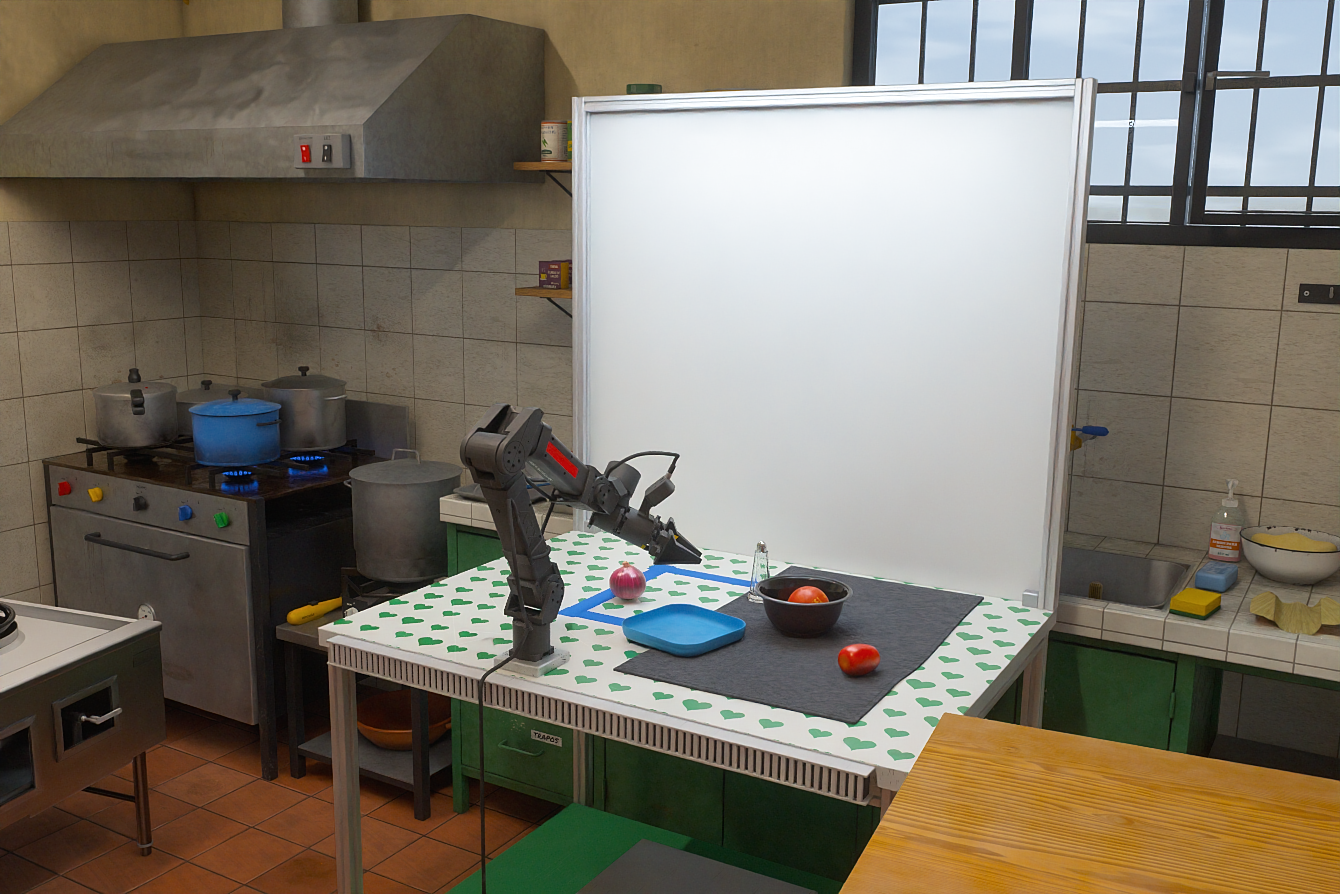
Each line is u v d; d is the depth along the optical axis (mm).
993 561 2401
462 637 2152
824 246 2472
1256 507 2733
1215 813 1357
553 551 2687
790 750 1729
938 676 2000
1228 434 2739
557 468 1986
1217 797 1394
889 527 2498
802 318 2521
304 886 3016
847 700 1888
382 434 3944
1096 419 2878
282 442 3758
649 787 3034
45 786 2776
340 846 2268
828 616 2128
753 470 2633
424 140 3112
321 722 3962
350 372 4068
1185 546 2822
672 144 2606
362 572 3457
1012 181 2269
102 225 4030
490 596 2377
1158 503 2837
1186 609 2338
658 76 3321
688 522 2735
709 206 2586
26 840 3216
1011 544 2378
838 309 2479
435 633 2170
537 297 3636
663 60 3306
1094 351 2856
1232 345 2706
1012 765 1468
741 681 1958
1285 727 2774
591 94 3436
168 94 3451
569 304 3582
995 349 2334
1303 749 2762
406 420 3883
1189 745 2391
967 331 2355
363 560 3445
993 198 2291
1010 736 1549
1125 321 2811
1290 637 2235
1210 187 2780
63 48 3854
